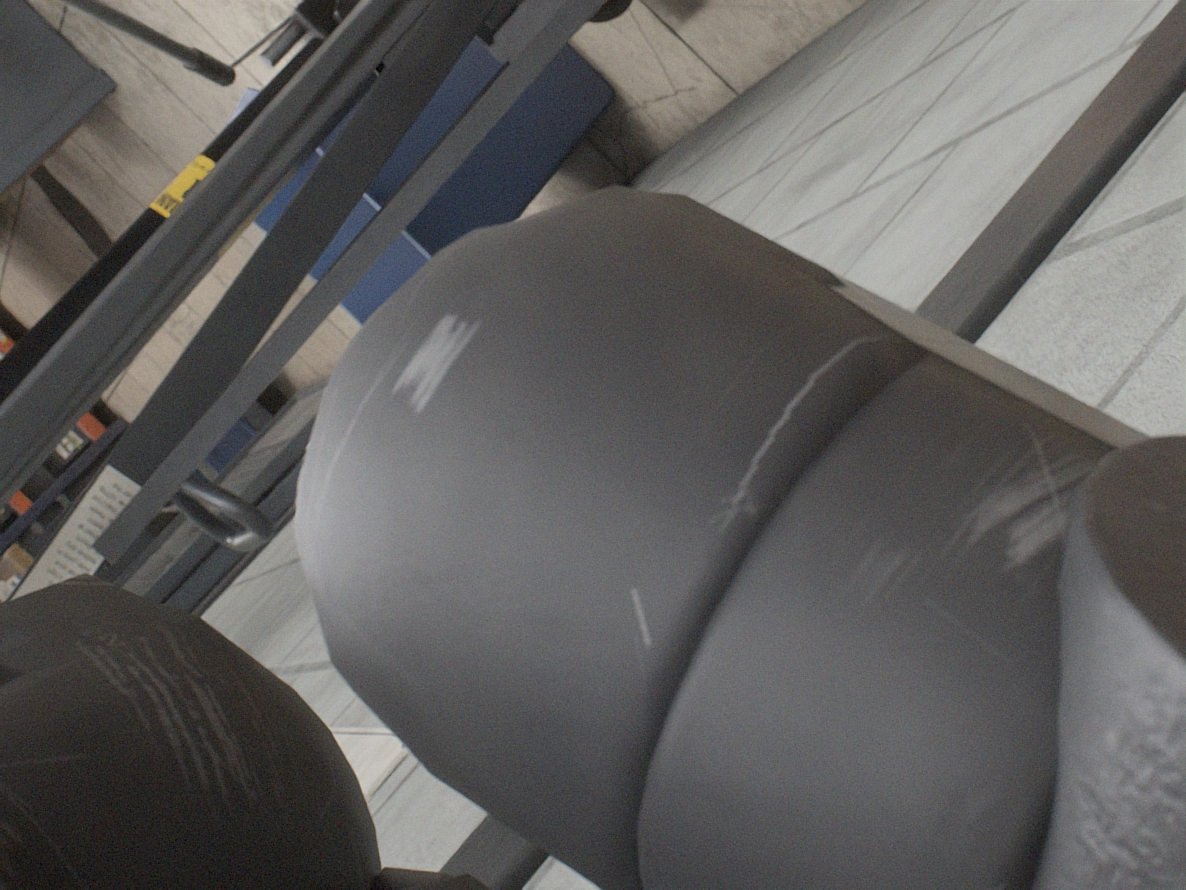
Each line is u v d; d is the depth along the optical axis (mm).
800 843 71
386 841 1388
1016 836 69
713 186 2873
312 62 2941
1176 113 1229
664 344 77
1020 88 1669
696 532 73
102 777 94
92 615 104
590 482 75
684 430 75
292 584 3226
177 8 5314
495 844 1123
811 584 72
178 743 97
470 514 76
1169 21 1372
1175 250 1029
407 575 77
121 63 5972
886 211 1716
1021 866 69
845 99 2476
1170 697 65
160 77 5822
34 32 6142
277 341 2983
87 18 5882
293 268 3096
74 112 6113
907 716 70
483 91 3523
